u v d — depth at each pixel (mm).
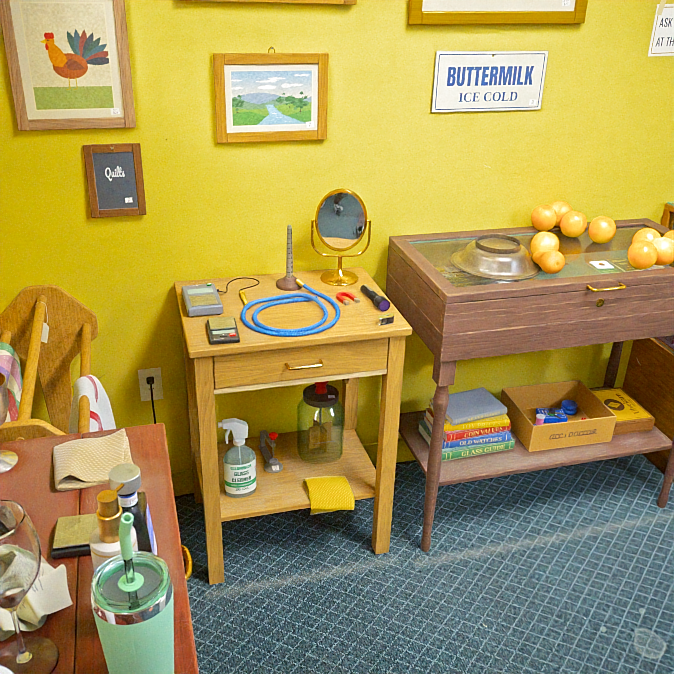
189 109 2060
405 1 2087
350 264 2405
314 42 2070
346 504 2278
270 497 2284
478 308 2016
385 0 2071
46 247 2122
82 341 2034
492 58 2223
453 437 2382
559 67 2297
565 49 2277
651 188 2587
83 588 1051
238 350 1911
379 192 2321
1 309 2166
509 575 2323
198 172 2143
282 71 2070
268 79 2070
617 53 2328
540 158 2419
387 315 2038
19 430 1472
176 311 2315
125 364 2349
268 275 2317
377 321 2054
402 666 2019
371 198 2323
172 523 1173
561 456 2443
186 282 2252
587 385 2916
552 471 2795
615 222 2544
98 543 925
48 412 2219
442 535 2474
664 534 2507
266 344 1925
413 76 2187
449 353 2057
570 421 2445
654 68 2386
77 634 982
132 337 2314
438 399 2138
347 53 2107
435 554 2395
